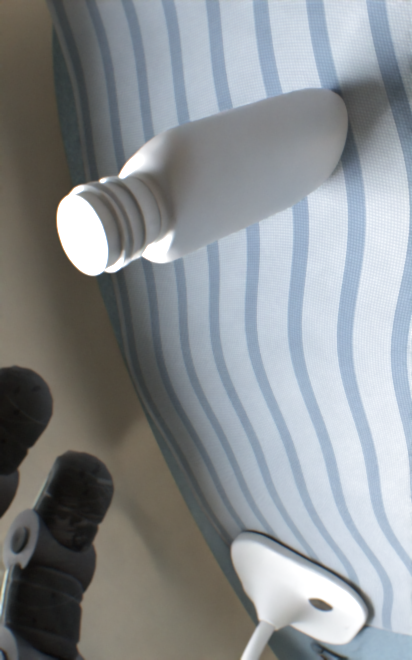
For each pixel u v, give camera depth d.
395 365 0.263
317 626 0.400
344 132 0.217
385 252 0.239
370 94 0.212
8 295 0.297
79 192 0.108
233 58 0.224
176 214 0.127
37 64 0.303
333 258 0.249
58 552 0.066
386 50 0.202
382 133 0.217
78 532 0.071
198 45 0.227
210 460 0.355
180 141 0.126
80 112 0.267
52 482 0.073
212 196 0.140
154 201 0.122
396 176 0.223
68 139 0.280
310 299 0.263
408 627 0.375
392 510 0.311
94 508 0.075
